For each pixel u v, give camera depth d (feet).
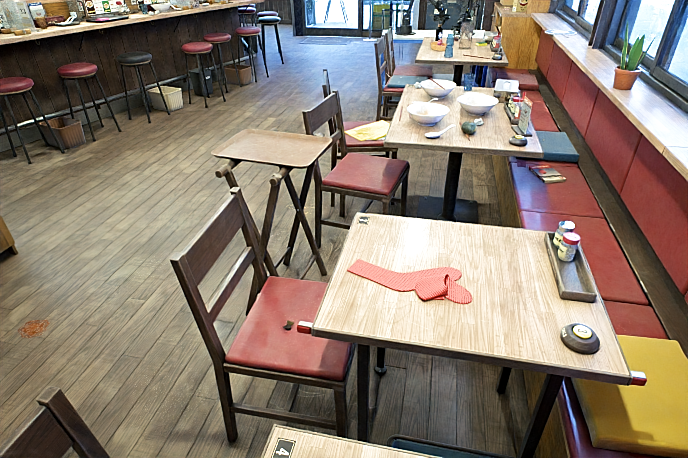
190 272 3.793
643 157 5.769
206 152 12.135
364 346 3.673
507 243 4.330
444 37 13.781
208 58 16.767
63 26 12.292
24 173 11.149
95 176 10.950
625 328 4.549
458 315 3.503
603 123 7.323
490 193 9.949
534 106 10.700
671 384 3.778
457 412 5.324
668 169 5.115
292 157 5.561
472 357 3.201
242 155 5.634
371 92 16.825
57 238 8.630
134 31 14.851
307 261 7.900
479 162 11.356
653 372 3.885
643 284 5.106
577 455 3.438
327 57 22.132
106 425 5.239
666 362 3.975
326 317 3.503
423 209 9.316
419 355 6.067
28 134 12.840
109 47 14.253
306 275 7.566
